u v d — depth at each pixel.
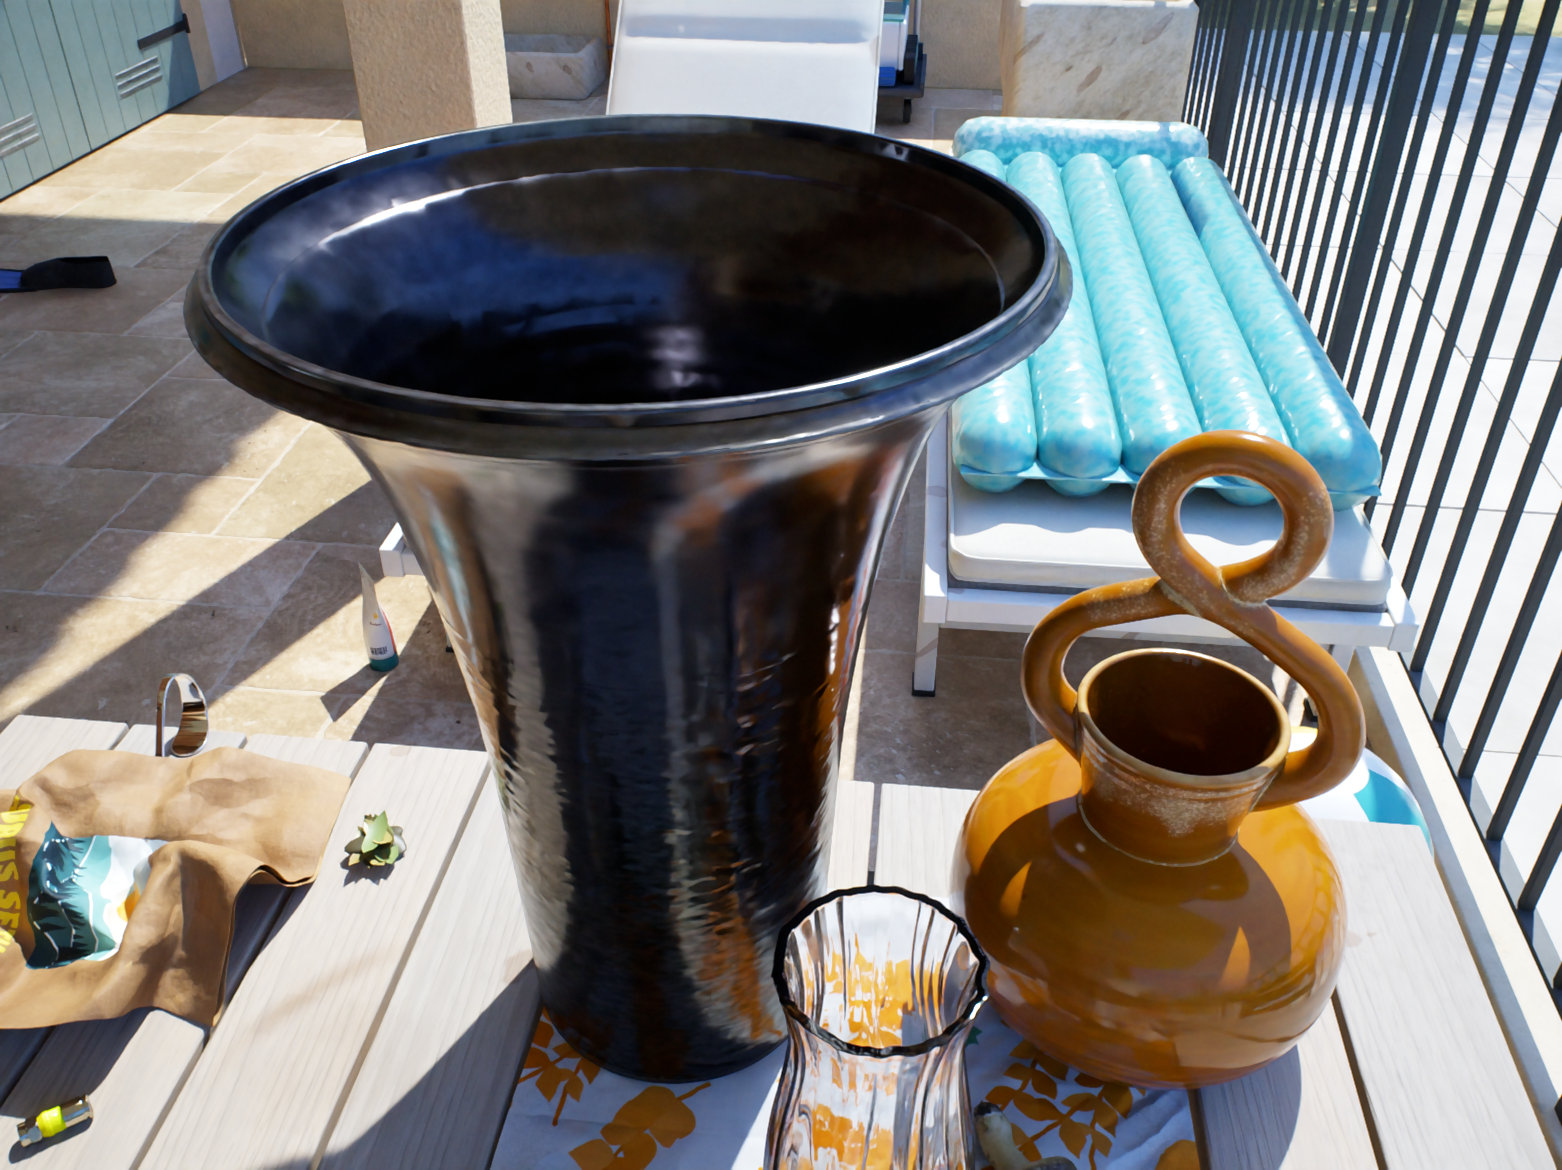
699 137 0.573
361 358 0.487
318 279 0.483
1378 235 2.166
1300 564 0.503
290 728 1.967
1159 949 0.551
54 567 2.323
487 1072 0.620
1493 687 1.599
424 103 2.201
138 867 0.686
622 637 0.438
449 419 0.345
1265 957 0.553
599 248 0.566
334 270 0.493
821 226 0.552
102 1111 0.603
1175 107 3.329
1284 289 2.154
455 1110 0.604
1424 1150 0.588
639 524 0.392
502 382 0.555
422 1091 0.612
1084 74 3.309
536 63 4.872
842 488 0.413
